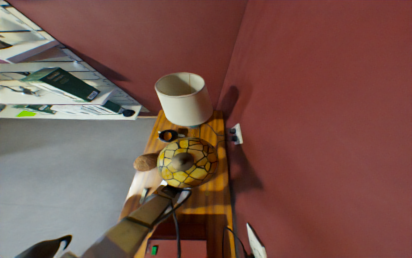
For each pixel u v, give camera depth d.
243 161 0.316
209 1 0.333
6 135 1.436
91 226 0.864
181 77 0.296
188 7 0.349
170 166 0.195
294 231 0.136
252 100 0.270
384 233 0.069
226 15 0.366
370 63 0.078
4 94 0.770
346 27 0.092
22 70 0.656
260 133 0.226
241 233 0.311
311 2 0.124
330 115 0.101
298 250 0.129
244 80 0.332
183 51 0.503
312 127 0.118
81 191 1.013
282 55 0.169
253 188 0.248
